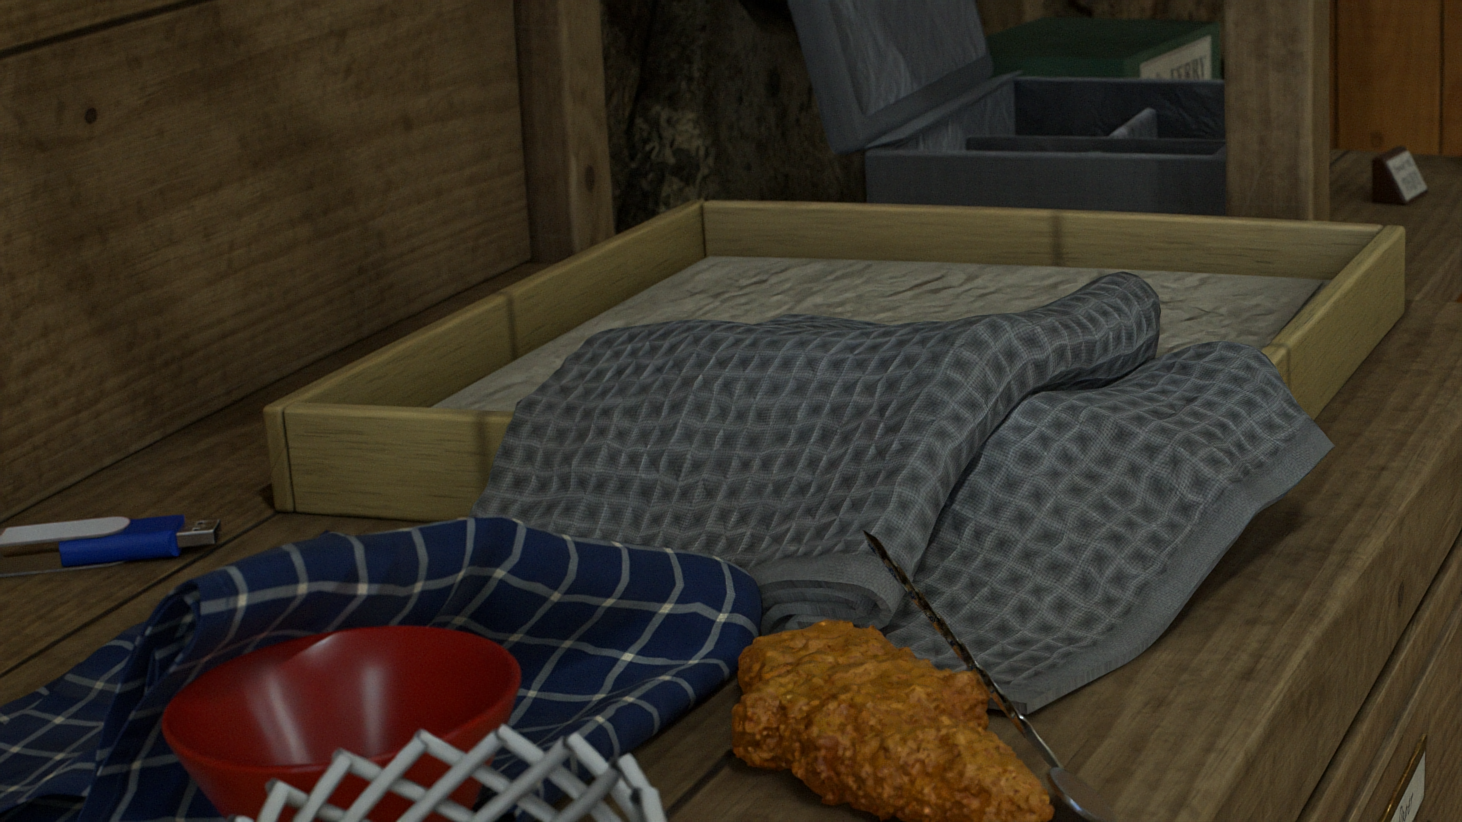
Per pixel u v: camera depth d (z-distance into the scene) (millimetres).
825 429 676
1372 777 739
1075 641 646
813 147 1425
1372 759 748
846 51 1138
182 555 741
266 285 907
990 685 578
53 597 710
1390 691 765
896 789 553
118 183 813
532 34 1059
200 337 871
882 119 1174
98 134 798
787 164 1393
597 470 710
